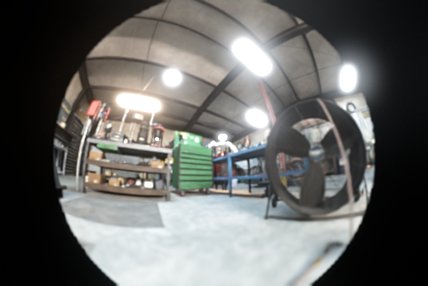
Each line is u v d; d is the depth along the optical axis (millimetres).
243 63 2341
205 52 2136
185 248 379
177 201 1517
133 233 392
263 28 1103
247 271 207
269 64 2418
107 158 3431
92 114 862
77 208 243
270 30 1090
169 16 746
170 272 192
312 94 3001
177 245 396
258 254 301
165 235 480
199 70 2805
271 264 211
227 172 2180
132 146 1295
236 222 732
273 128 787
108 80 1856
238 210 1058
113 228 341
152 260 231
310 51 1062
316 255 133
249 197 1751
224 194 2324
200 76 3080
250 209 1044
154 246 339
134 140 4489
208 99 3984
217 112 5248
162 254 293
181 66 2542
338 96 1822
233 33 1500
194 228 635
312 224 373
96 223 277
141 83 2727
